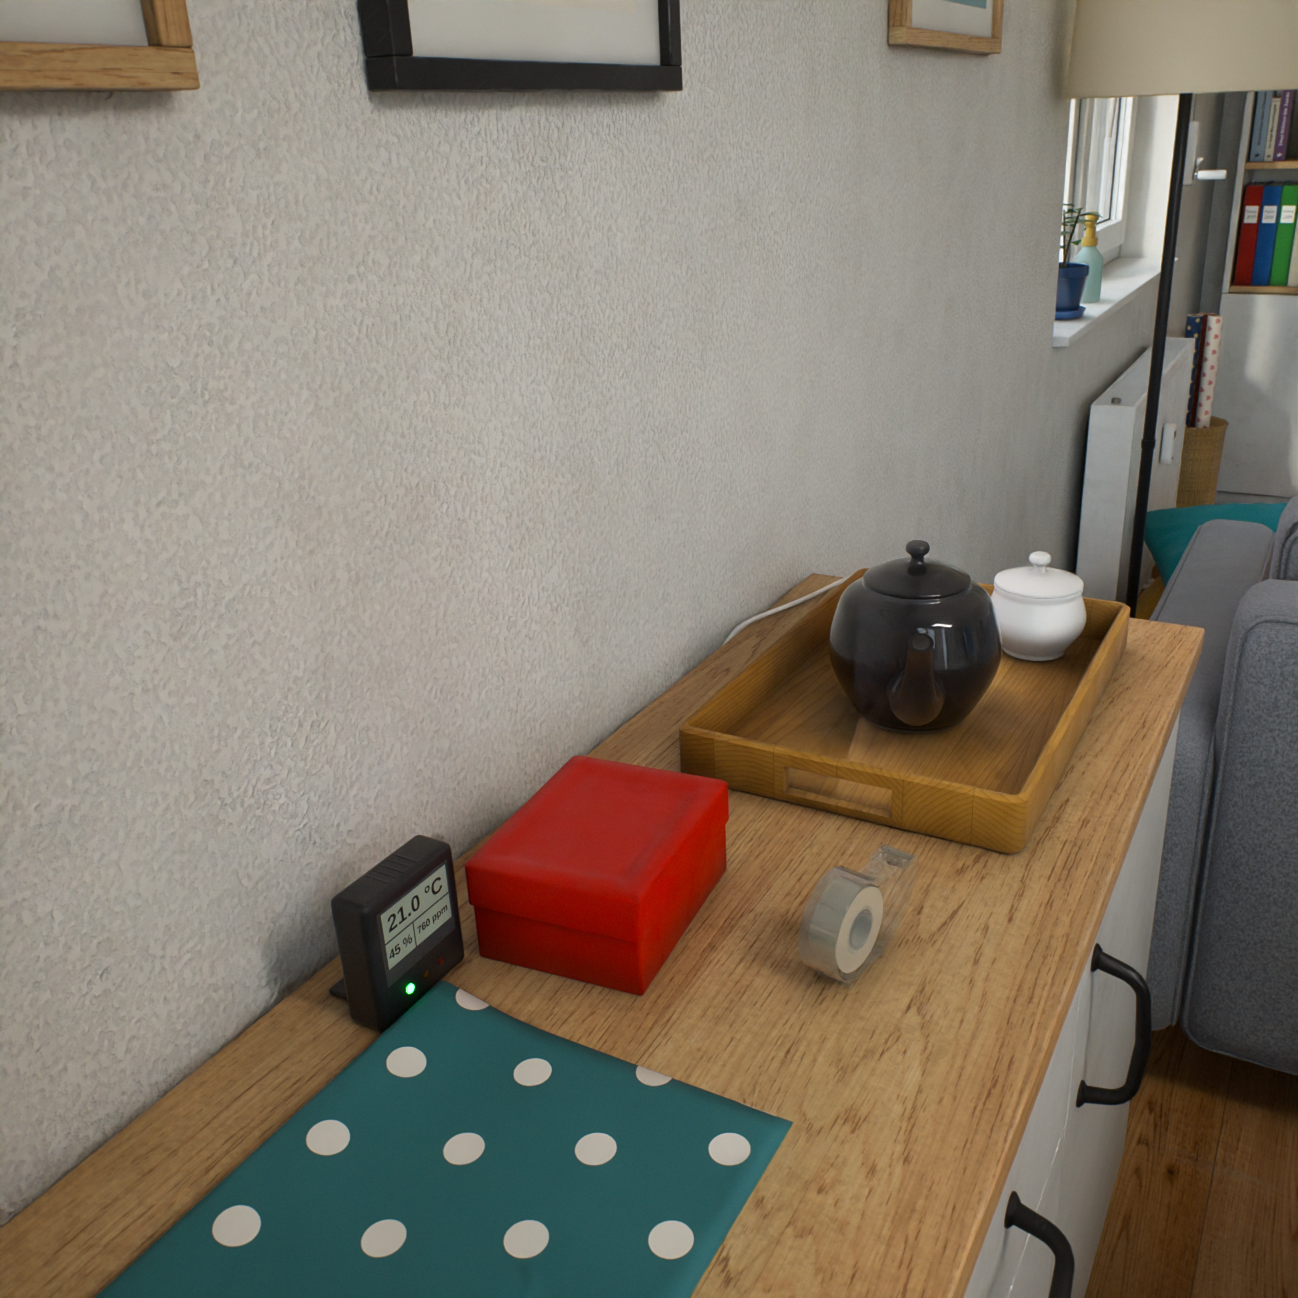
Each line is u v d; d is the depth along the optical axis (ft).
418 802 2.772
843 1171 1.954
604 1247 1.837
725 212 3.636
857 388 4.818
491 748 2.992
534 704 3.131
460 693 2.849
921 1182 1.928
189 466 2.083
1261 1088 5.590
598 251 3.076
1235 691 4.563
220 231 2.067
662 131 3.257
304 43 2.163
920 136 5.017
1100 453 8.619
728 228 3.668
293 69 2.150
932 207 5.284
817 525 4.663
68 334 1.852
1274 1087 5.593
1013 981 2.363
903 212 4.976
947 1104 2.077
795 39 3.873
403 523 2.585
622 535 3.391
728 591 4.052
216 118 2.026
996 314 6.450
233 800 2.284
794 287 4.150
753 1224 1.867
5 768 1.869
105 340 1.908
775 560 4.358
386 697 2.621
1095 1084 3.427
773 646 3.543
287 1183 1.947
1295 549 4.756
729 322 3.766
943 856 2.770
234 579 2.207
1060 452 8.430
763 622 4.104
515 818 2.560
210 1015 2.314
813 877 2.713
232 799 2.281
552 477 3.048
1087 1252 4.002
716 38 3.434
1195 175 11.079
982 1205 1.884
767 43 3.709
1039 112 6.600
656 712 3.506
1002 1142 1.996
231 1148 2.049
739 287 3.790
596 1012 2.327
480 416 2.759
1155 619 5.789
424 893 2.326
